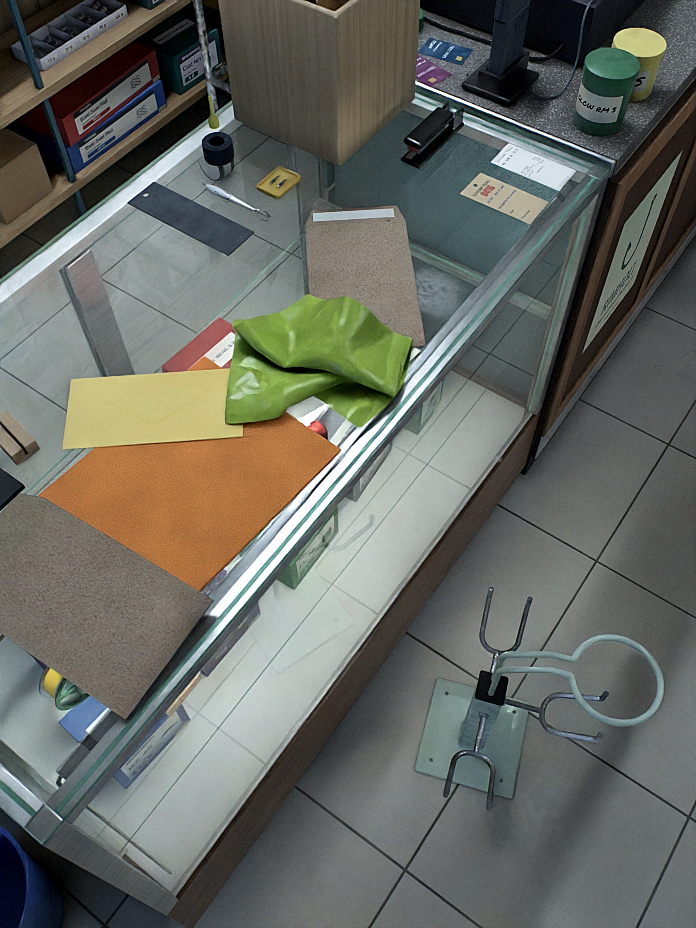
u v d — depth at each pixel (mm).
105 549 964
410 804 1691
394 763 1734
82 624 919
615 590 1938
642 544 2002
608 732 1764
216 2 2808
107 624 918
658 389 2253
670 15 1566
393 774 1723
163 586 938
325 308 1124
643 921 1574
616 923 1572
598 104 1329
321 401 1084
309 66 1229
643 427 2186
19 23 2109
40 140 2511
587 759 1735
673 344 2337
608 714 1784
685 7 1581
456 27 1552
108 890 1612
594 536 2015
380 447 1062
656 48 1364
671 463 2125
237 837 1454
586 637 1878
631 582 1949
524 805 1687
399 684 1824
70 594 938
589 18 1408
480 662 1849
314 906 1594
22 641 912
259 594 960
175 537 976
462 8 1534
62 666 896
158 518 990
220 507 998
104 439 1051
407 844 1651
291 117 1325
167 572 946
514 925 1573
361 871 1625
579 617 1904
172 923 1581
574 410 2218
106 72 2503
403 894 1603
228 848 1438
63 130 2417
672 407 2220
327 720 1594
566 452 2146
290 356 1109
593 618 1902
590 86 1318
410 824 1670
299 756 1546
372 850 1645
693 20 1556
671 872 1618
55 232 2612
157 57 2679
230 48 1299
